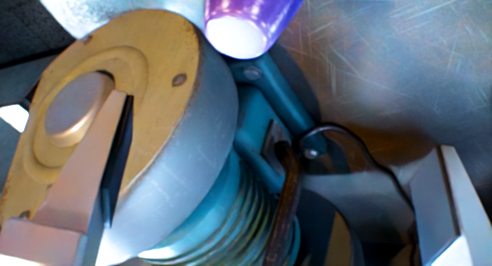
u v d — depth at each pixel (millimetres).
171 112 314
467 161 543
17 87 2140
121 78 367
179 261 424
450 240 129
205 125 323
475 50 399
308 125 539
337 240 555
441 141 525
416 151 554
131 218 304
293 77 502
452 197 136
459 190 137
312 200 602
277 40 461
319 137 562
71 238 101
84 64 405
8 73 2293
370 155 585
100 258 324
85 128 344
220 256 427
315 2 408
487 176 557
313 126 550
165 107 320
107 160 122
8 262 95
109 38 414
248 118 469
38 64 2163
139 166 299
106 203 122
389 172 601
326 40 443
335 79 487
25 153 371
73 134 344
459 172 142
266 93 499
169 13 389
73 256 98
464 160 543
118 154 126
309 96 522
